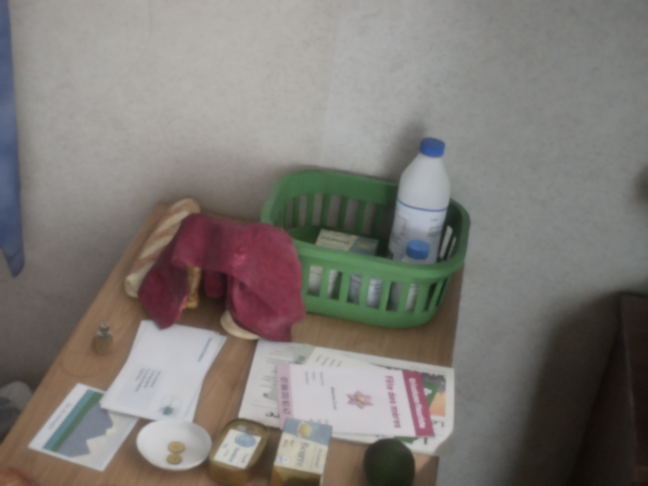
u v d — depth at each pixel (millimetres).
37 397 1509
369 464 1418
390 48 1820
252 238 1628
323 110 1890
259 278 1645
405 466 1410
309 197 1923
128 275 1732
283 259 1638
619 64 1768
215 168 1974
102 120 1966
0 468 1380
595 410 2026
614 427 1819
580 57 1774
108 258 2099
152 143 1971
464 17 1775
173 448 1449
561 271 1958
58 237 2096
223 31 1853
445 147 1885
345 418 1548
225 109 1918
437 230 1818
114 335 1656
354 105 1877
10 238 1963
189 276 1711
